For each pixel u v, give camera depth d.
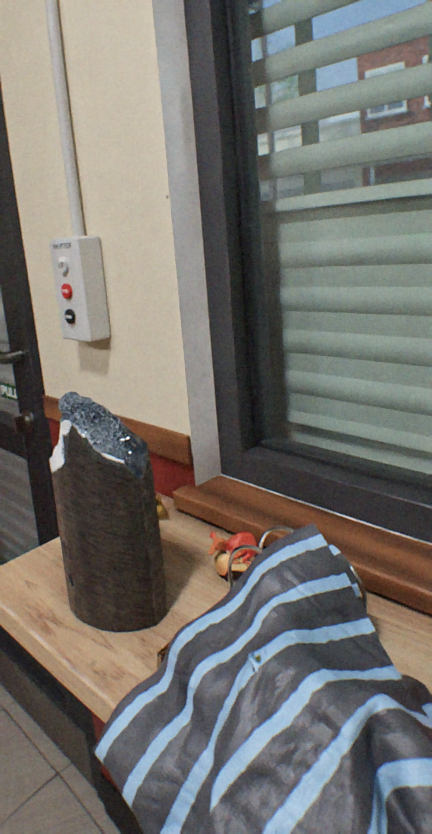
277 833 0.337
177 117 0.716
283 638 0.416
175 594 0.615
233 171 0.730
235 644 0.448
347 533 0.643
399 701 0.391
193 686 0.430
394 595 0.553
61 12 0.806
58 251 0.858
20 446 1.216
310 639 0.425
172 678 0.463
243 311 0.768
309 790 0.342
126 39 0.718
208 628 0.469
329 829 0.326
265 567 0.493
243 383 0.781
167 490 0.849
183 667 0.450
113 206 0.807
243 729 0.376
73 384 0.994
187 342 0.763
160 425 0.830
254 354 0.781
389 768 0.349
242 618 0.468
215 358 0.792
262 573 0.489
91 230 0.859
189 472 0.801
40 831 1.254
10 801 1.324
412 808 0.331
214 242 0.749
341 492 0.679
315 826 0.330
